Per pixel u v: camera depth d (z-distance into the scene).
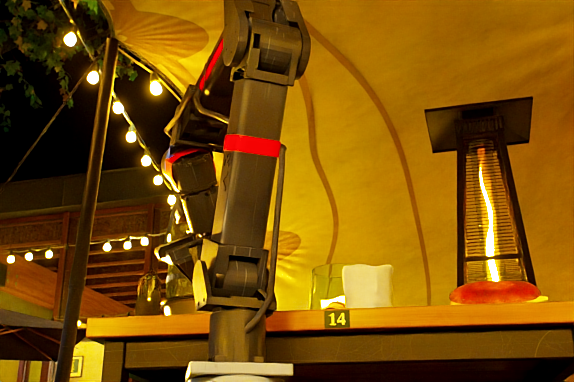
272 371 0.766
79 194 10.202
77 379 12.078
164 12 2.834
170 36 3.035
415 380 1.484
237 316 0.802
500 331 1.004
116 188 10.076
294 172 4.647
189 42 3.099
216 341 0.800
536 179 5.445
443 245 5.989
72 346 2.629
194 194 1.083
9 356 8.563
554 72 4.449
